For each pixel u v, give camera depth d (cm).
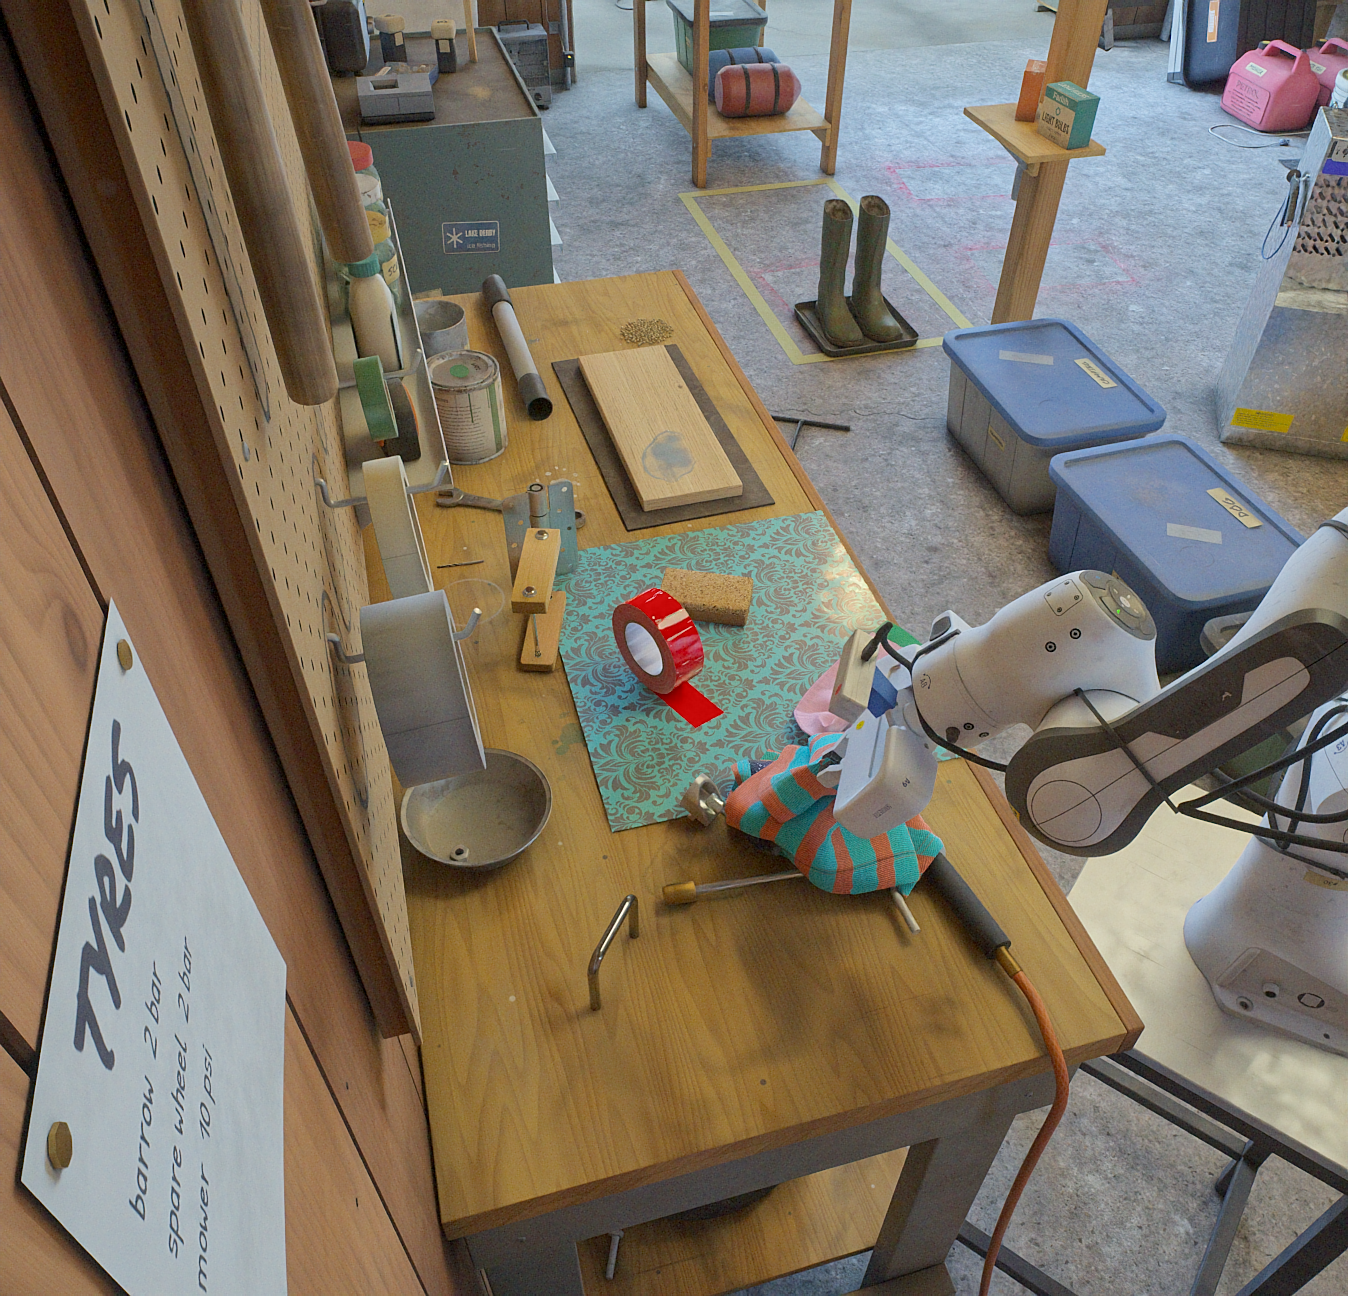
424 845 111.0
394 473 73.4
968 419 317.0
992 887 110.1
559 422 168.9
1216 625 230.2
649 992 101.7
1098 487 265.8
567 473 159.5
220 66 42.4
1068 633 84.3
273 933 46.2
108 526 33.4
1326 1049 112.5
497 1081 95.6
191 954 33.1
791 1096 94.9
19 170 31.3
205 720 41.2
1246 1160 167.5
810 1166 101.2
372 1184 59.4
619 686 129.0
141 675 33.5
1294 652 71.8
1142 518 257.2
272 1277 34.7
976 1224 173.2
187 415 41.0
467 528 150.2
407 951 75.0
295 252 48.8
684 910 107.9
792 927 106.7
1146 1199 176.1
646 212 442.1
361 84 237.3
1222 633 229.7
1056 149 277.4
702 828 114.9
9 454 26.4
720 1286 145.0
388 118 236.7
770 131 452.0
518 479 158.3
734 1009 100.6
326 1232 45.5
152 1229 25.7
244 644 48.7
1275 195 460.1
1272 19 524.2
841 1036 98.8
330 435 94.6
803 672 130.9
